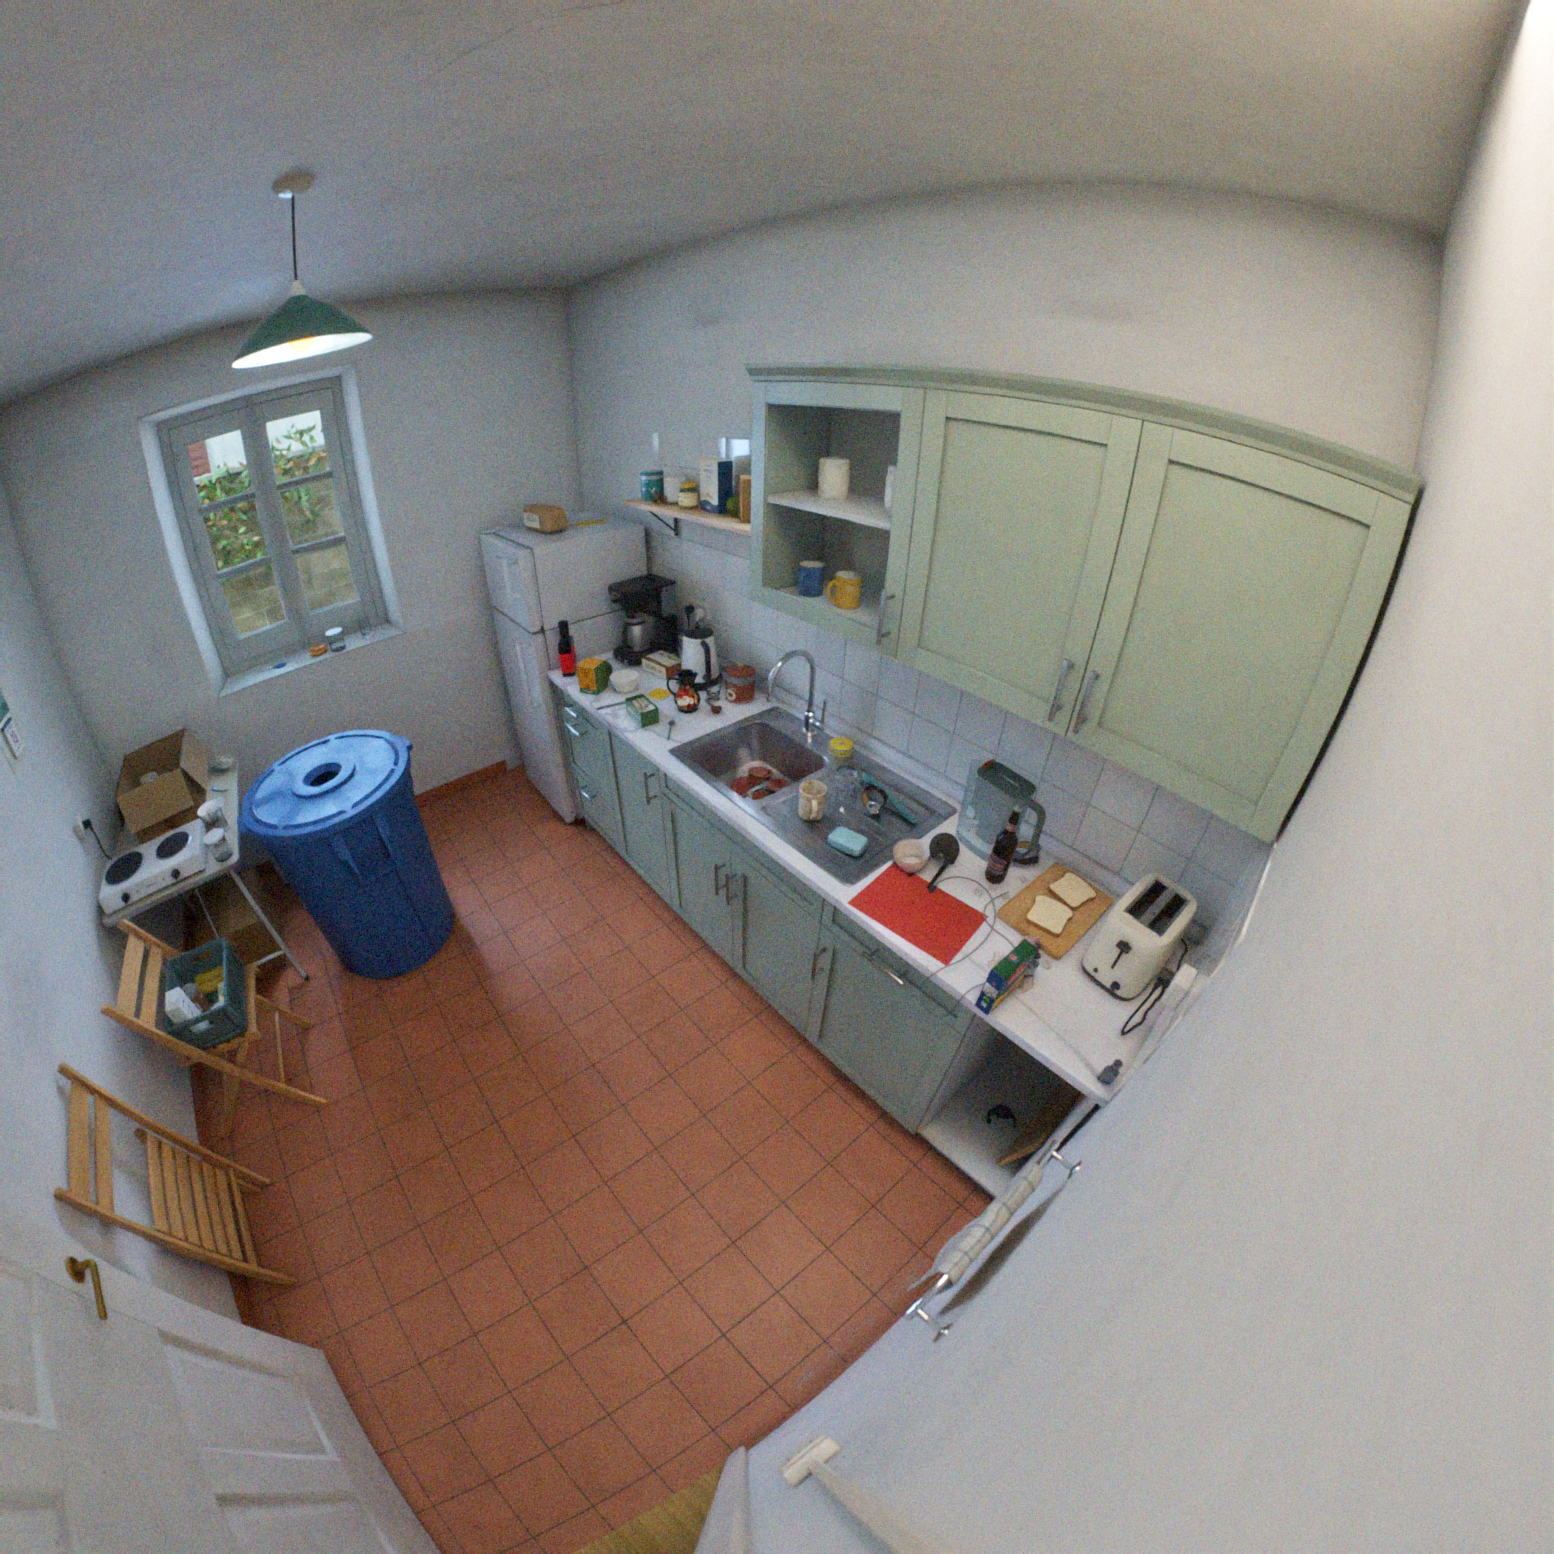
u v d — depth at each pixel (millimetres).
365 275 1511
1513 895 115
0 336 552
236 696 2301
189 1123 1477
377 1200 1535
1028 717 1247
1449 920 161
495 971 2360
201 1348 642
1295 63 235
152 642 1922
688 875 2283
